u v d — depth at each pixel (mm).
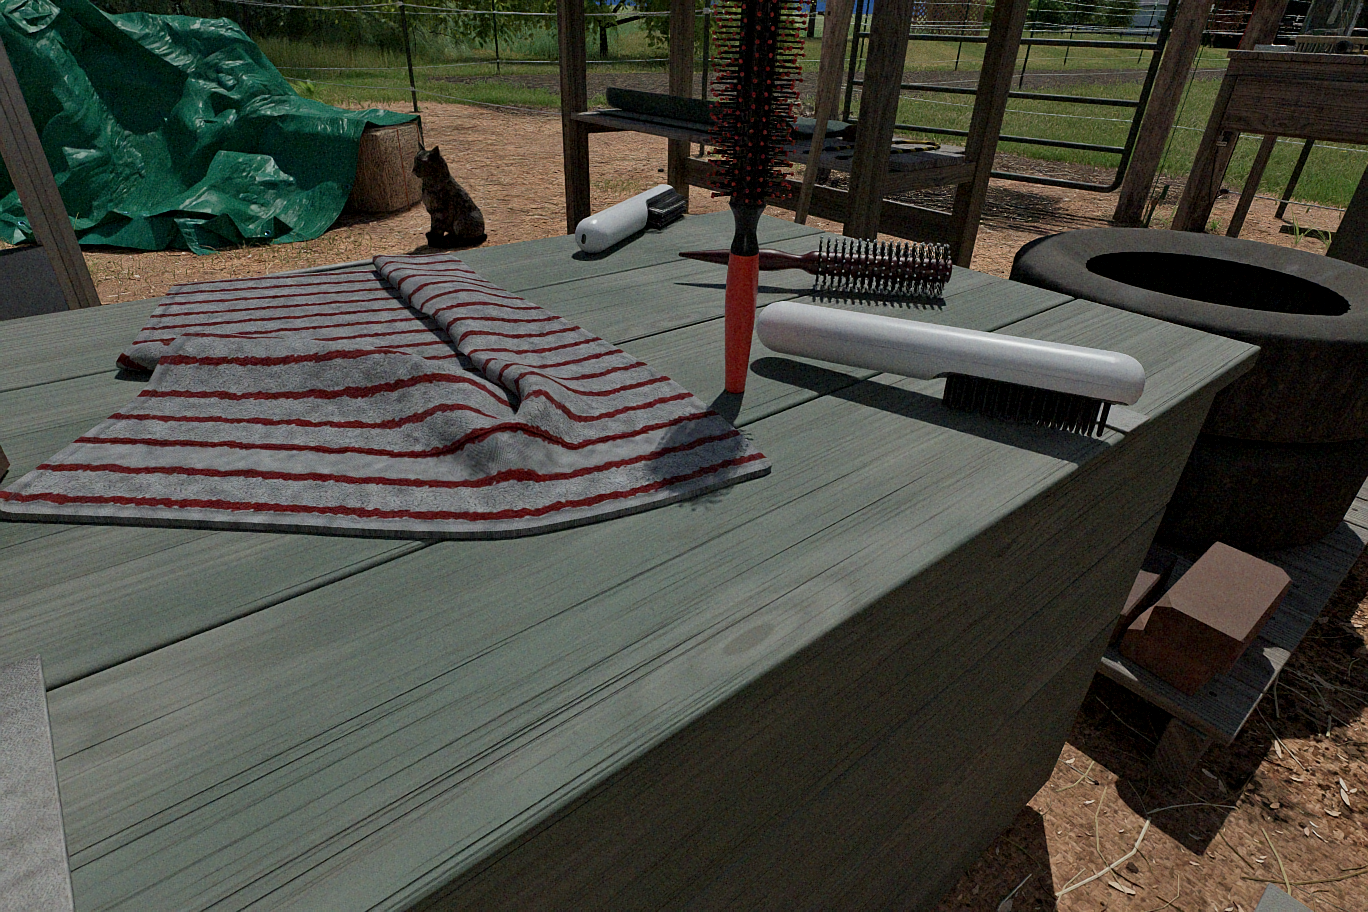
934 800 575
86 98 3107
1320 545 1189
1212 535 1116
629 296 667
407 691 269
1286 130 2322
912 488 400
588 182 2445
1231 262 1345
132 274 2526
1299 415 1010
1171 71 3456
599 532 357
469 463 390
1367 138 2189
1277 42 46404
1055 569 529
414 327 572
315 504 362
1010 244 3303
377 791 234
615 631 299
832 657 347
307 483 378
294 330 559
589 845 277
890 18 1416
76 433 423
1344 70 2197
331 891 207
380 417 436
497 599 313
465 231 2949
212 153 3217
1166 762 921
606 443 424
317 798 231
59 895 201
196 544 339
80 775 236
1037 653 594
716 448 423
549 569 332
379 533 348
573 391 463
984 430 462
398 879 211
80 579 316
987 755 627
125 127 3256
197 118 3240
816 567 339
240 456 399
